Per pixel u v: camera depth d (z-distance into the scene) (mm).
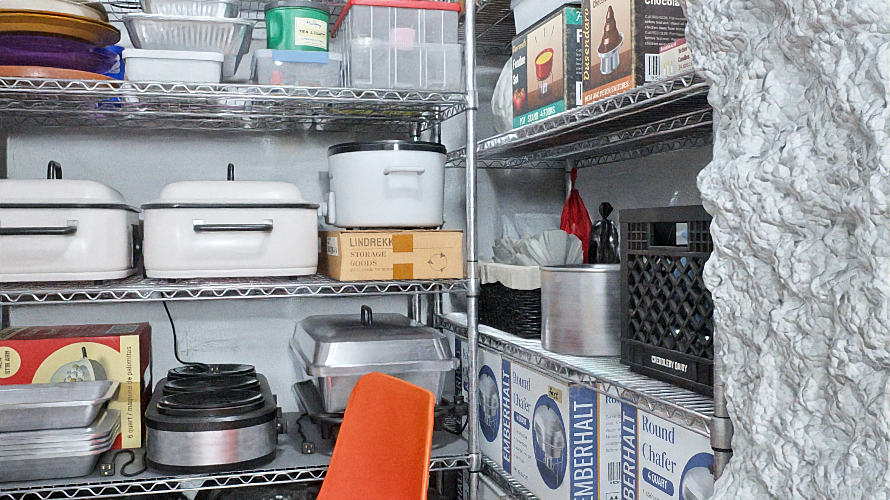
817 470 714
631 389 1339
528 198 2836
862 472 662
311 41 1936
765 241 760
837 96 652
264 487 2002
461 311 2780
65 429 1811
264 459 1898
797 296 745
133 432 2070
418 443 1405
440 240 2004
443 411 2024
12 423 1783
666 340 1349
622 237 1482
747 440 824
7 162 2423
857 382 671
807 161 703
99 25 1861
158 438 1838
